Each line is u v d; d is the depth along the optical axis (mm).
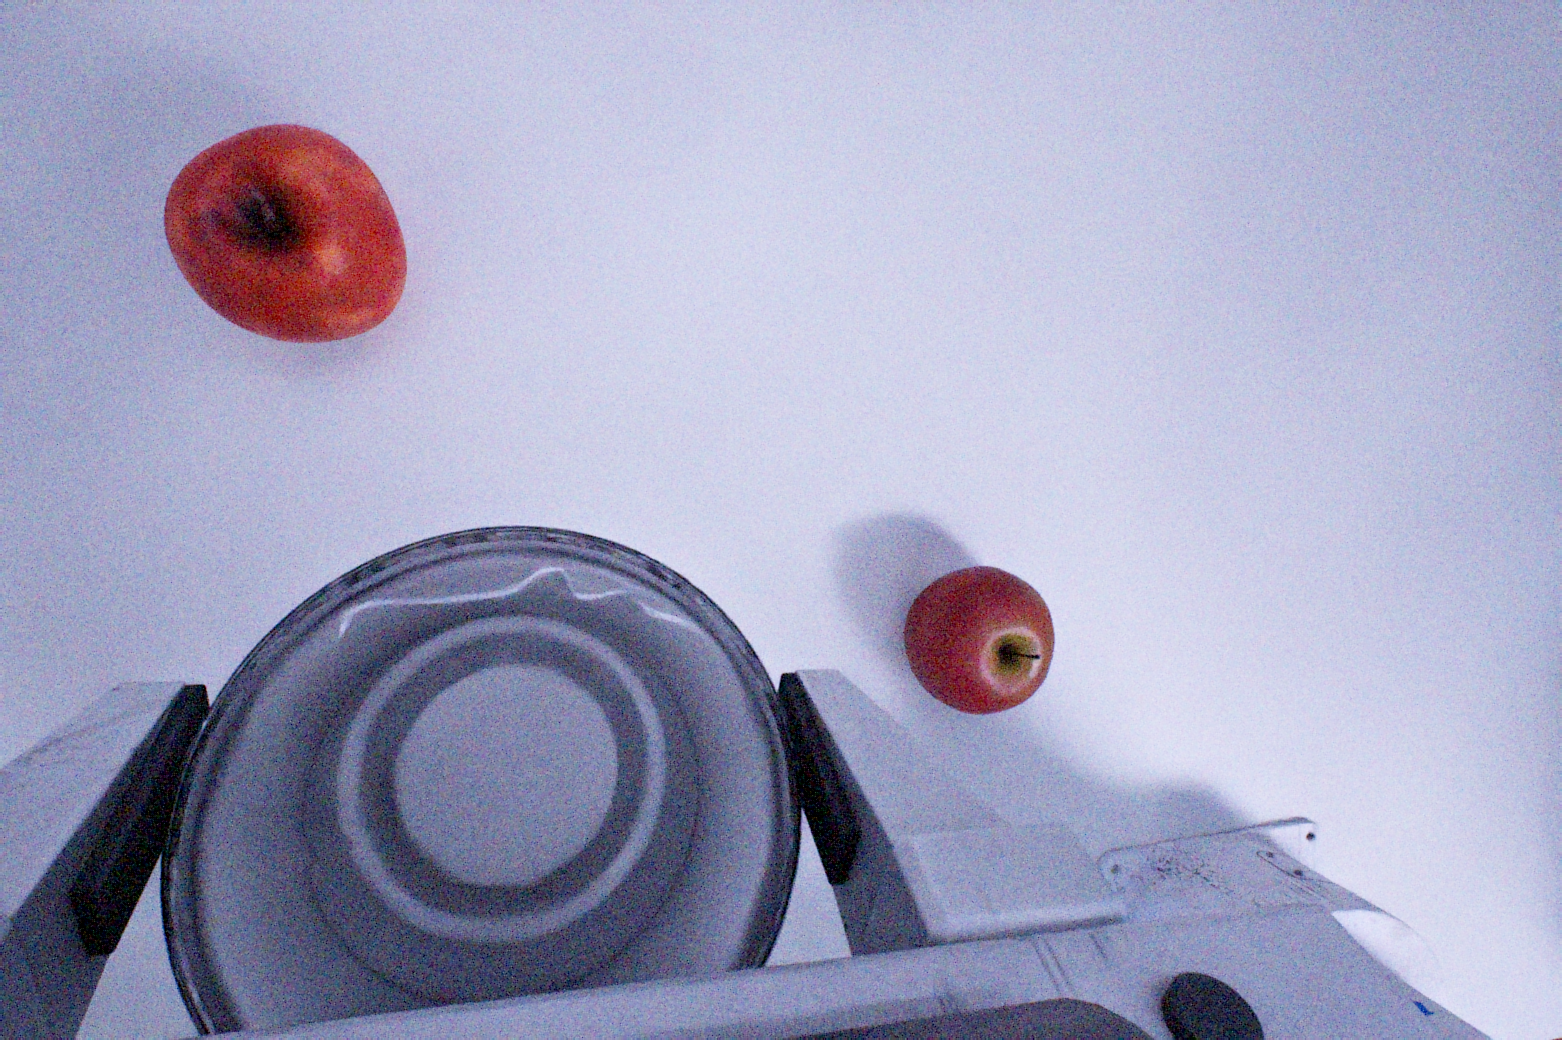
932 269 377
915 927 74
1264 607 428
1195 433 412
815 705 104
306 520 329
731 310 359
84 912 70
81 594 315
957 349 382
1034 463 395
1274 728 435
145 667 321
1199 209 404
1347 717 444
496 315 339
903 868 77
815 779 97
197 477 320
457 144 331
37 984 65
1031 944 61
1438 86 428
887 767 93
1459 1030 315
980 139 377
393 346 332
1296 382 422
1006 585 343
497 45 332
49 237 304
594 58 340
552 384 345
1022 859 78
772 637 373
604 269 347
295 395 325
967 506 389
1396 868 459
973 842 79
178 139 311
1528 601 465
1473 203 438
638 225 348
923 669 348
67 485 311
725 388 361
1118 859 414
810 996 54
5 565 309
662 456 357
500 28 331
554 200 340
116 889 73
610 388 351
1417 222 431
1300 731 438
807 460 371
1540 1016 489
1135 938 63
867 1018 54
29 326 305
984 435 388
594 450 351
